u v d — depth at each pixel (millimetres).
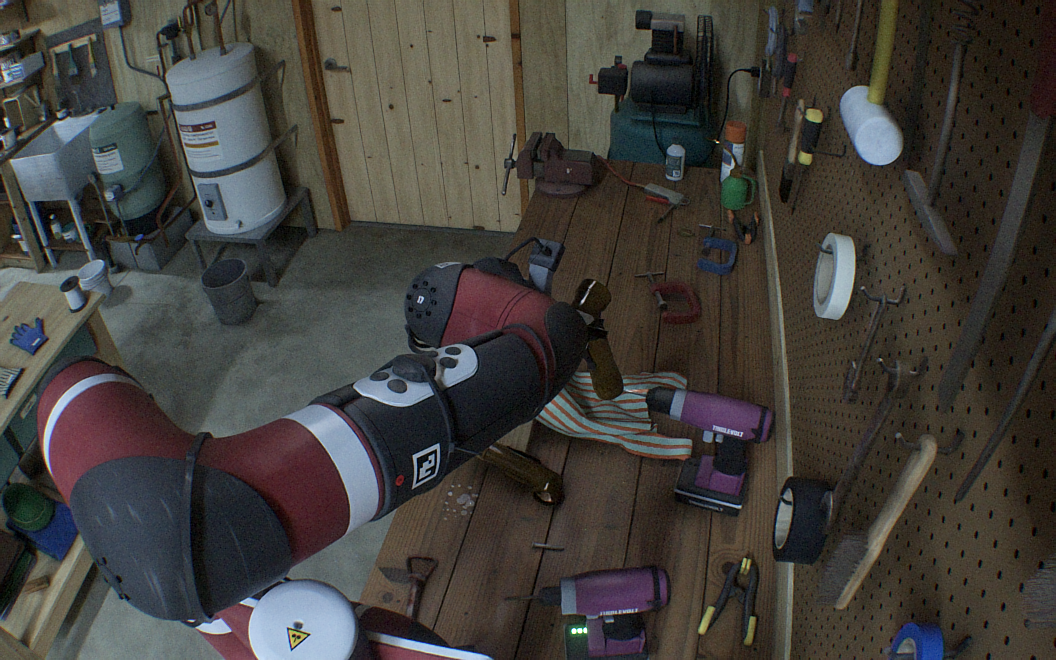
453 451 473
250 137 2964
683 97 2196
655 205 2005
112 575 307
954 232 510
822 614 756
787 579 979
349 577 2082
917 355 589
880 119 597
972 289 465
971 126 462
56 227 3553
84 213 3832
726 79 2680
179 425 2612
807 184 1261
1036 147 295
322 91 3212
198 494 335
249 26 2968
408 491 451
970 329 395
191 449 358
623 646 921
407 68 3079
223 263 3126
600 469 1284
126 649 1794
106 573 310
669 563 1117
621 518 1196
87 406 368
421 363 481
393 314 3106
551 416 1312
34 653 1504
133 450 345
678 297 1668
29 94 3339
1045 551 284
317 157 3402
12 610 1582
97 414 364
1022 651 277
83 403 370
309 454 395
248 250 3604
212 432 2581
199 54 2875
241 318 3104
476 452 464
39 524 1749
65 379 387
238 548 339
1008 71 372
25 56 3281
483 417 505
